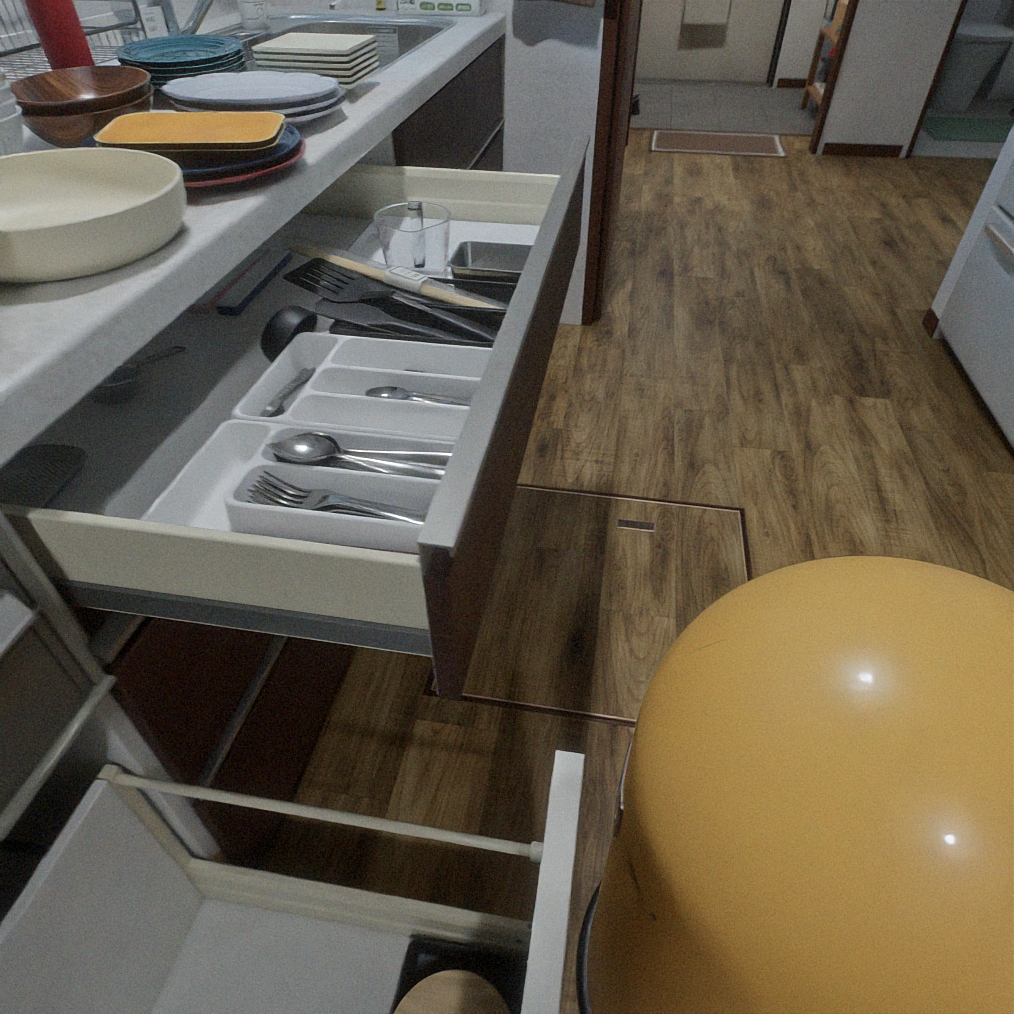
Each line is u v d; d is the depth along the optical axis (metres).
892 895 0.370
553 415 1.905
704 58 5.092
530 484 1.681
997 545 1.530
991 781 0.372
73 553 0.529
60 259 0.535
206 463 0.639
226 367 0.827
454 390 0.736
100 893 0.660
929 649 0.420
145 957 0.746
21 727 0.502
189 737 0.719
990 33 4.086
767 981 0.416
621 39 1.800
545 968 0.434
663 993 0.563
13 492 0.648
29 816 0.828
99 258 0.552
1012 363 1.740
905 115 3.599
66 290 0.549
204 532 0.493
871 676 0.417
